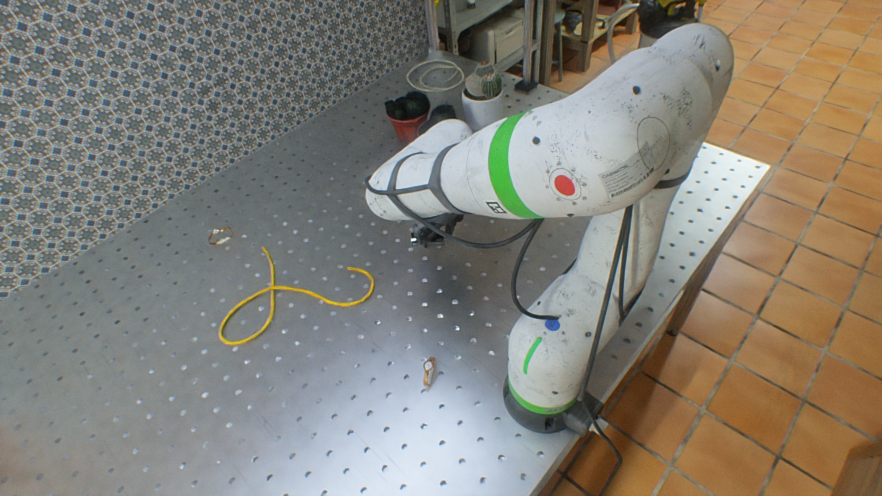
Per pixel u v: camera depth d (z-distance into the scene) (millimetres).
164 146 1350
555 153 447
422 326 1068
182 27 1242
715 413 1726
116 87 1196
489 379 970
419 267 1183
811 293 2022
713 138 2757
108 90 1186
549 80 3043
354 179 1432
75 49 1099
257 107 1504
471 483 843
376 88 1775
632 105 429
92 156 1228
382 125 1610
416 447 893
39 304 1210
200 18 1263
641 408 1762
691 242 1161
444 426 914
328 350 1048
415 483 851
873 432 1635
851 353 1829
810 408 1707
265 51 1437
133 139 1282
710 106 485
